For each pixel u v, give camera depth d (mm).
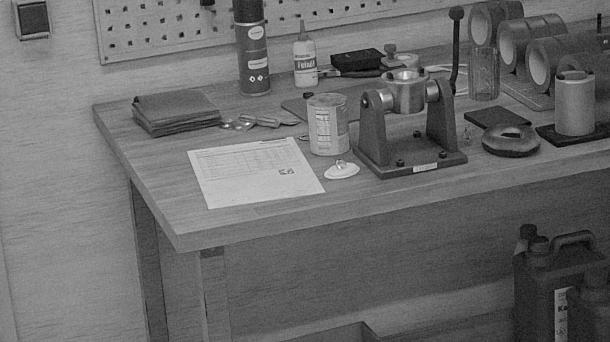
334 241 3384
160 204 2531
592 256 3225
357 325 3231
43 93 3036
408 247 3455
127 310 3274
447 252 3495
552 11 3358
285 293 3390
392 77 2573
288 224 2468
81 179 3129
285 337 3432
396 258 3455
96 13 2994
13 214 3107
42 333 3226
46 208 3127
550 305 3188
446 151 2625
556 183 3526
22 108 3033
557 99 2659
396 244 3441
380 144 2569
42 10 2924
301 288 3399
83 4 2998
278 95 3039
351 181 2566
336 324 3465
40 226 3136
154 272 3166
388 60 2635
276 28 3133
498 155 2630
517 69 3013
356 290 3450
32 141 3064
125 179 3162
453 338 3378
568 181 3536
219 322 2552
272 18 3122
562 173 2610
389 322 3511
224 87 3115
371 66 3120
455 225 3476
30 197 3106
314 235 3361
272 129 2847
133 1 3011
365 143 2630
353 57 3129
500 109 2828
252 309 3377
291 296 3398
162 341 3231
